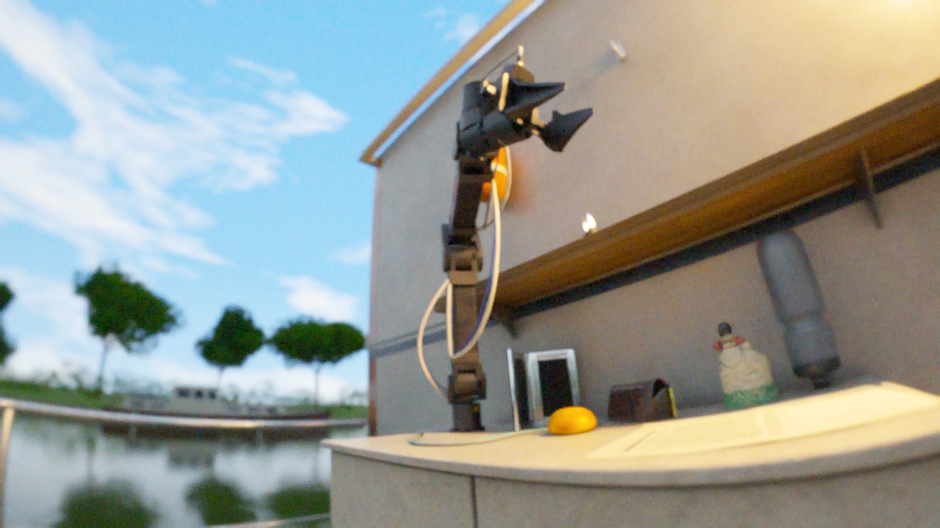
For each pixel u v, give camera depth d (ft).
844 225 1.461
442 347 3.743
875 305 1.283
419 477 1.324
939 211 1.086
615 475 0.750
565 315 2.731
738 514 0.567
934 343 1.029
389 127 5.594
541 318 2.894
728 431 0.878
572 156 3.016
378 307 4.973
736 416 1.109
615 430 1.473
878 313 1.265
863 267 1.358
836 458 0.444
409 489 1.352
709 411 1.499
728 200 1.629
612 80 2.845
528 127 1.555
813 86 1.650
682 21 2.411
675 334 2.079
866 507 0.398
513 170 3.538
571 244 2.251
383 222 5.447
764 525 0.523
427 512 1.243
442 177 4.483
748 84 1.974
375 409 4.476
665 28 2.522
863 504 0.404
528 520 0.929
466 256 2.486
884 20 1.302
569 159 3.035
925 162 1.151
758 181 1.478
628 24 2.813
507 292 2.775
